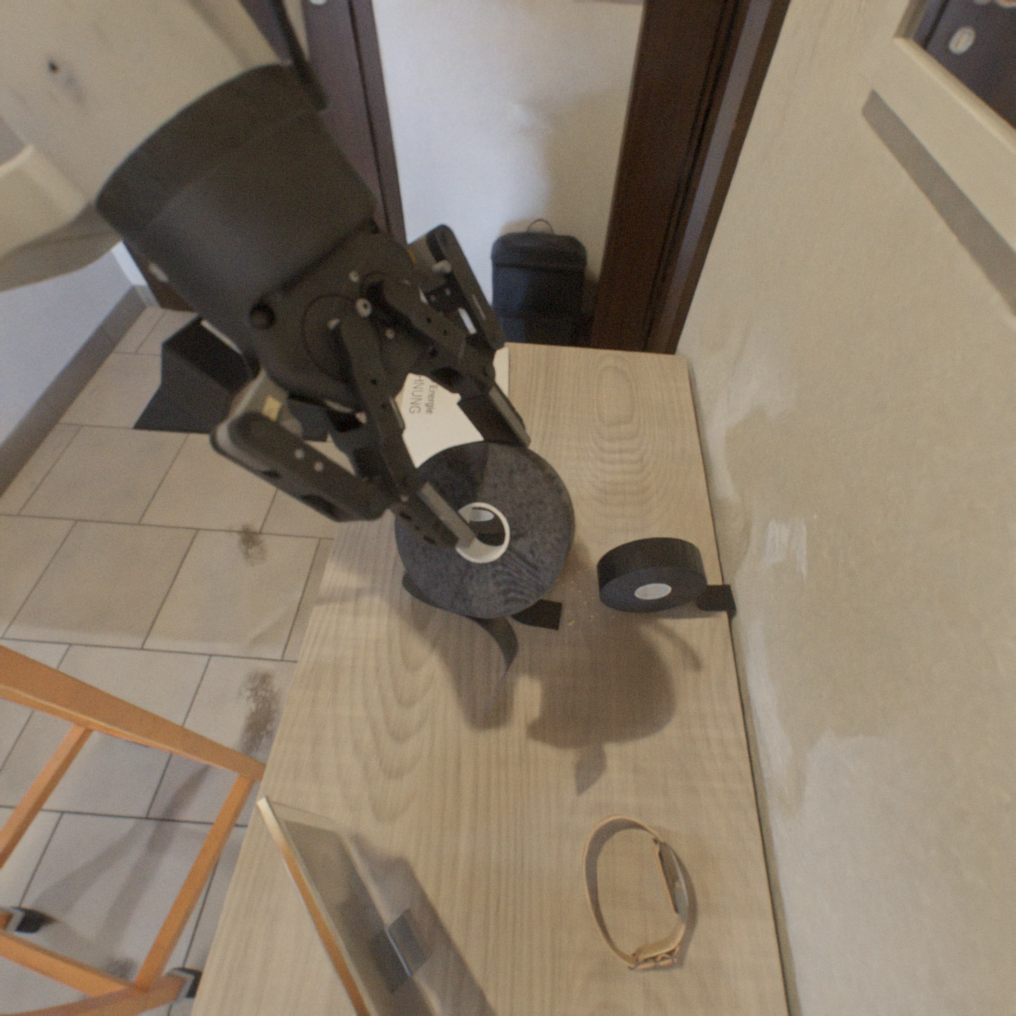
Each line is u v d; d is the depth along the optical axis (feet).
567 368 2.059
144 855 3.430
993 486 0.702
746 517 1.513
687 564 1.289
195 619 4.344
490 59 4.382
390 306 0.658
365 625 1.445
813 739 1.085
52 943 3.158
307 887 0.760
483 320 0.806
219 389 0.729
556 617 1.475
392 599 1.492
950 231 0.807
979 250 0.750
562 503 0.784
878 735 0.891
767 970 1.064
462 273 0.778
